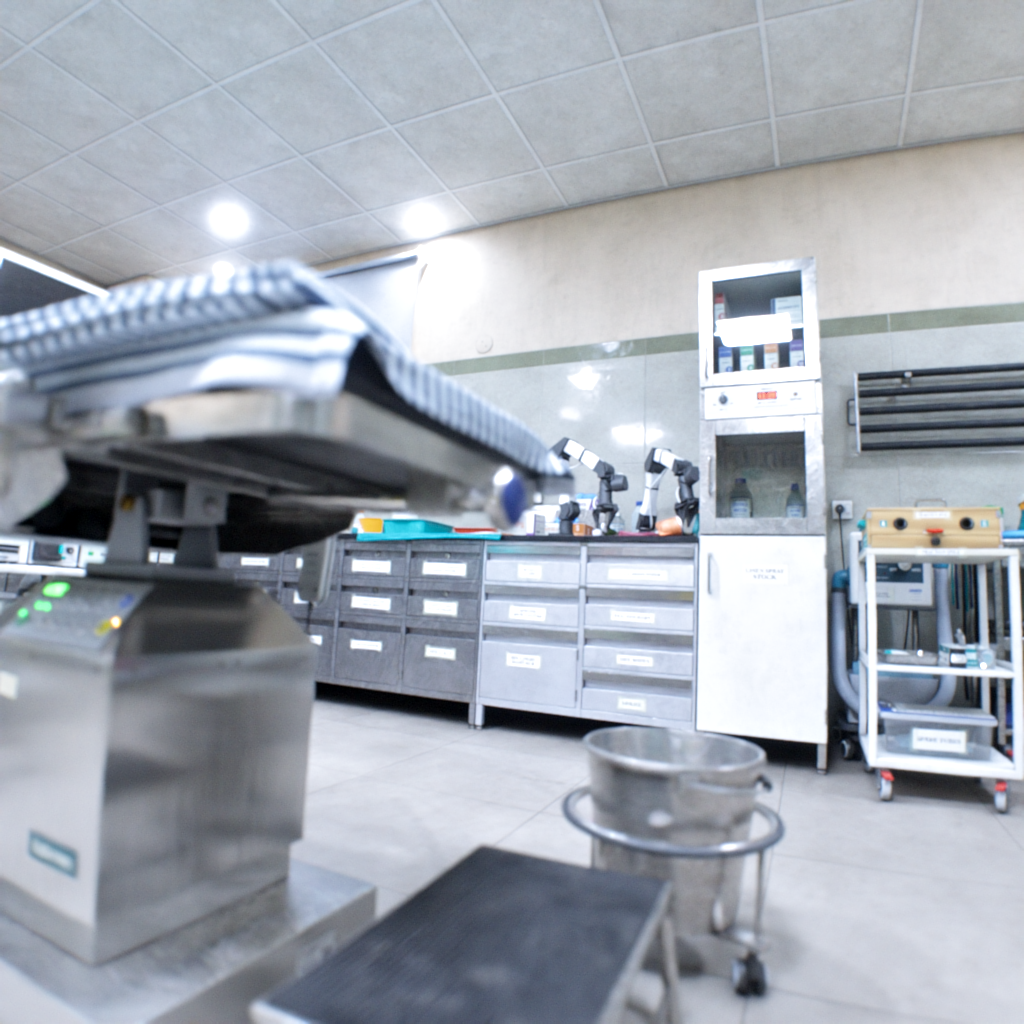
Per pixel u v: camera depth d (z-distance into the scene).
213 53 2.722
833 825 1.680
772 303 2.627
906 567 2.485
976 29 2.341
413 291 4.163
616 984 0.576
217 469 0.808
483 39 2.632
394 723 2.789
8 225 4.158
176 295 0.576
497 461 0.860
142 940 0.750
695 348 3.388
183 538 1.045
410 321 4.133
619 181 3.565
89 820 0.704
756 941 0.910
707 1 2.375
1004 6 2.213
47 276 2.508
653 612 2.519
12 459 0.611
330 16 2.528
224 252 4.529
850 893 1.262
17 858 0.755
